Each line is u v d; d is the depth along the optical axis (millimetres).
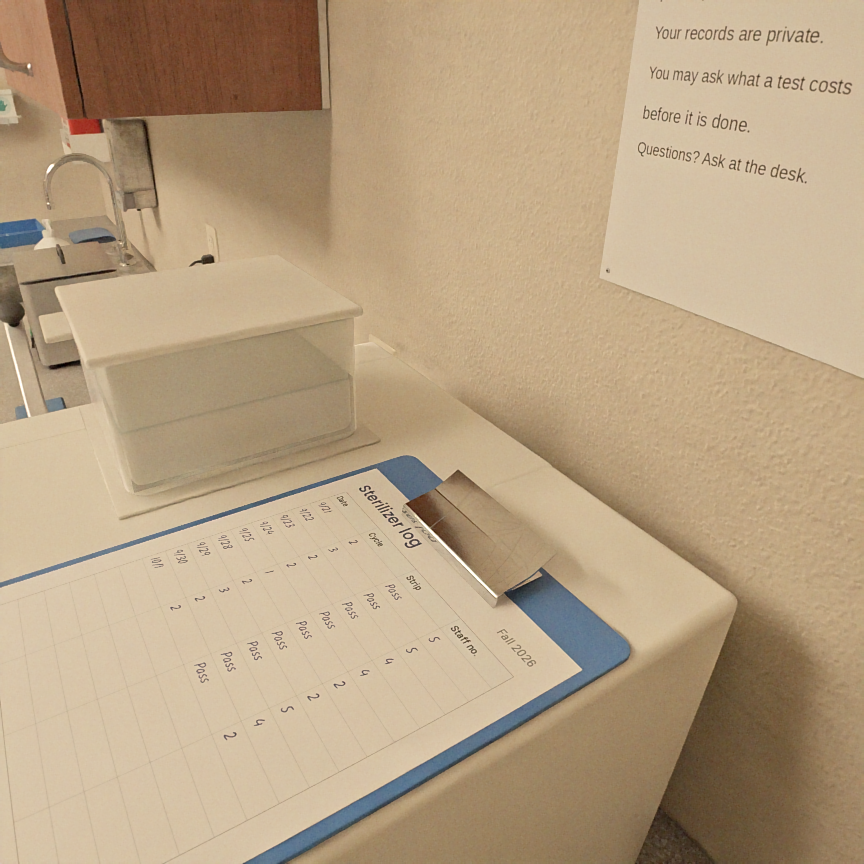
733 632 494
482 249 635
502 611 361
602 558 407
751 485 448
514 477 484
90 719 293
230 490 460
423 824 283
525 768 315
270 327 433
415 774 277
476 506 417
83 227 2595
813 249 367
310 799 265
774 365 411
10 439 510
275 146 1005
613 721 352
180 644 334
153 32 676
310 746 287
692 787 577
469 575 377
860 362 362
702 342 452
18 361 984
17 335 1009
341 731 294
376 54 701
